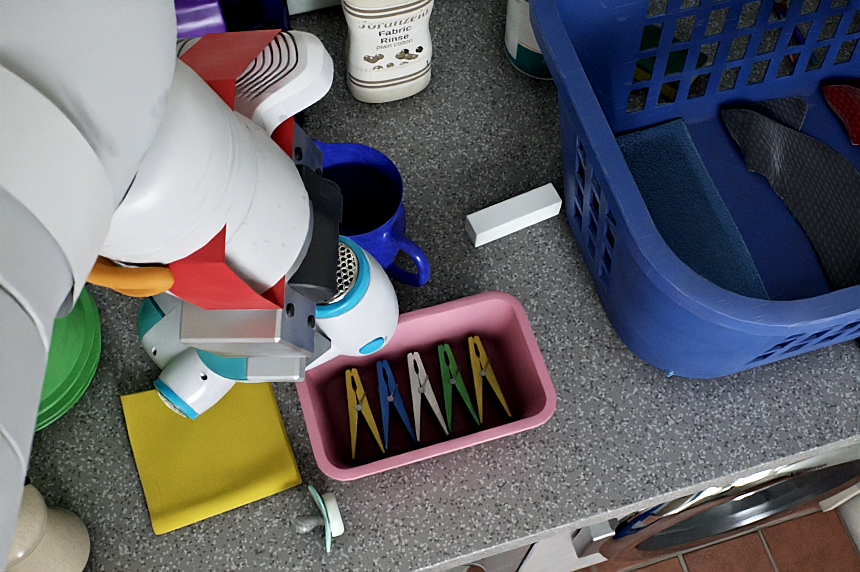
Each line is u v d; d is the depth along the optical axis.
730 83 1.080
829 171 1.024
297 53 0.397
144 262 0.336
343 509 0.856
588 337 0.938
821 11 0.971
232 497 0.847
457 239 0.979
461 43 1.089
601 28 0.895
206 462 0.863
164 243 0.323
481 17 1.107
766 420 0.909
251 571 0.829
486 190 1.006
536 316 0.946
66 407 0.883
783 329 0.658
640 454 0.889
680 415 0.907
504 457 0.882
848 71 1.064
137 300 0.935
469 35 1.094
